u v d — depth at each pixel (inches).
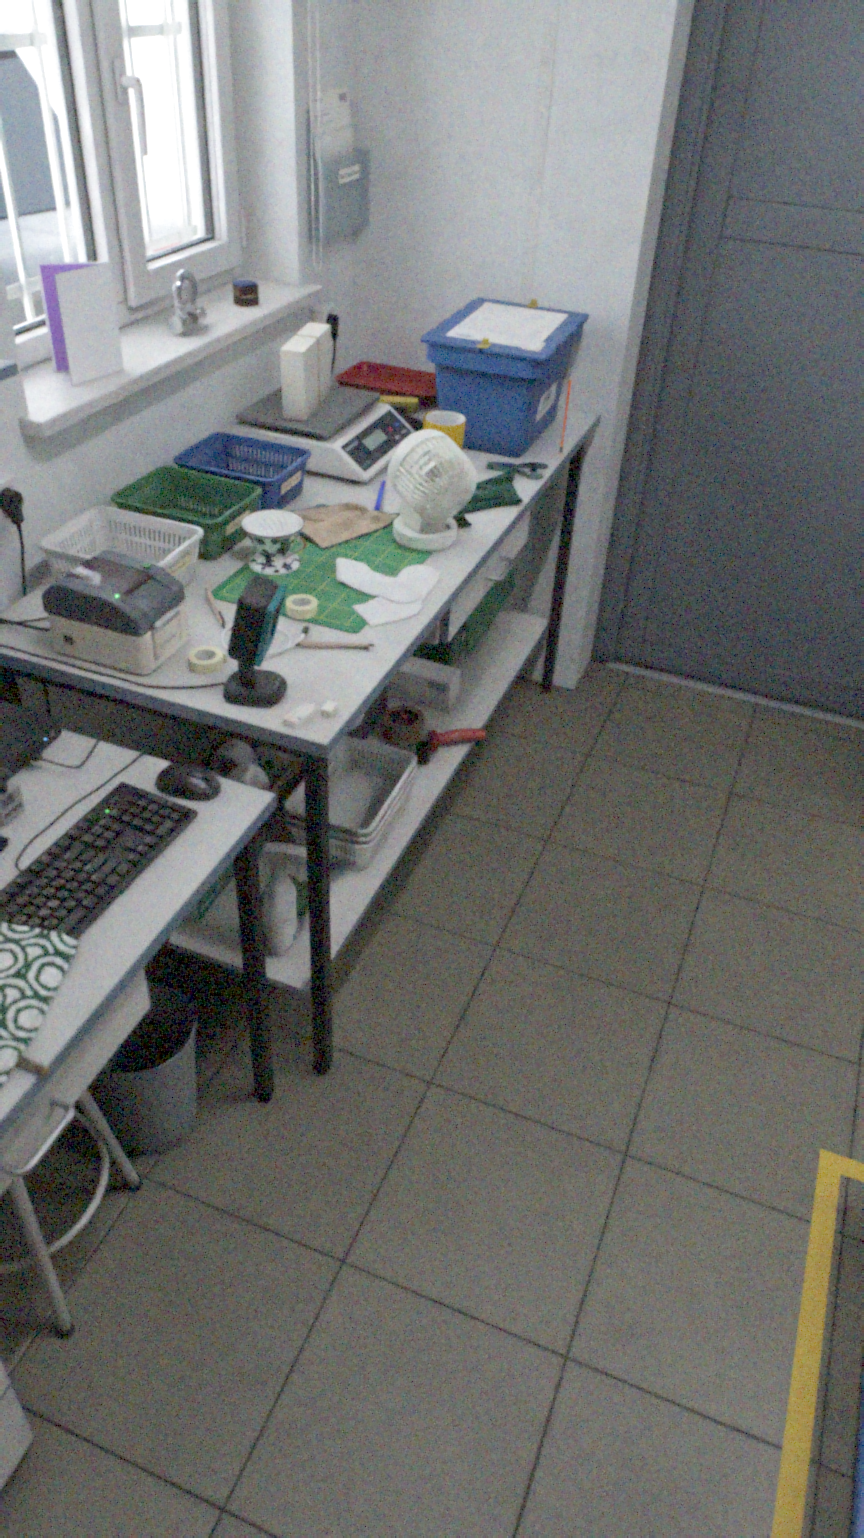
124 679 67.47
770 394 110.96
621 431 115.52
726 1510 62.39
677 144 101.03
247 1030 87.91
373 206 107.31
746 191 101.69
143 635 66.59
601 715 126.20
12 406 71.40
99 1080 73.38
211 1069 84.76
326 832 69.93
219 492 84.74
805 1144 81.85
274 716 65.29
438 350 94.77
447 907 100.09
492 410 97.24
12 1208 74.93
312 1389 66.53
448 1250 73.97
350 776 96.73
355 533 85.03
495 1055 87.07
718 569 123.62
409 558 82.36
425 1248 74.01
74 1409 65.03
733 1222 76.56
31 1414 64.71
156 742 99.99
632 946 97.25
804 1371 68.69
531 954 95.93
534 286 105.79
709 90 97.74
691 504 120.56
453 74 98.06
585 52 93.27
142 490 83.85
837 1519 62.28
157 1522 60.64
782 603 123.02
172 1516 60.90
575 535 118.96
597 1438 65.08
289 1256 73.12
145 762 67.51
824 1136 82.49
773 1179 79.39
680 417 115.62
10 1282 70.88
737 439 114.72
